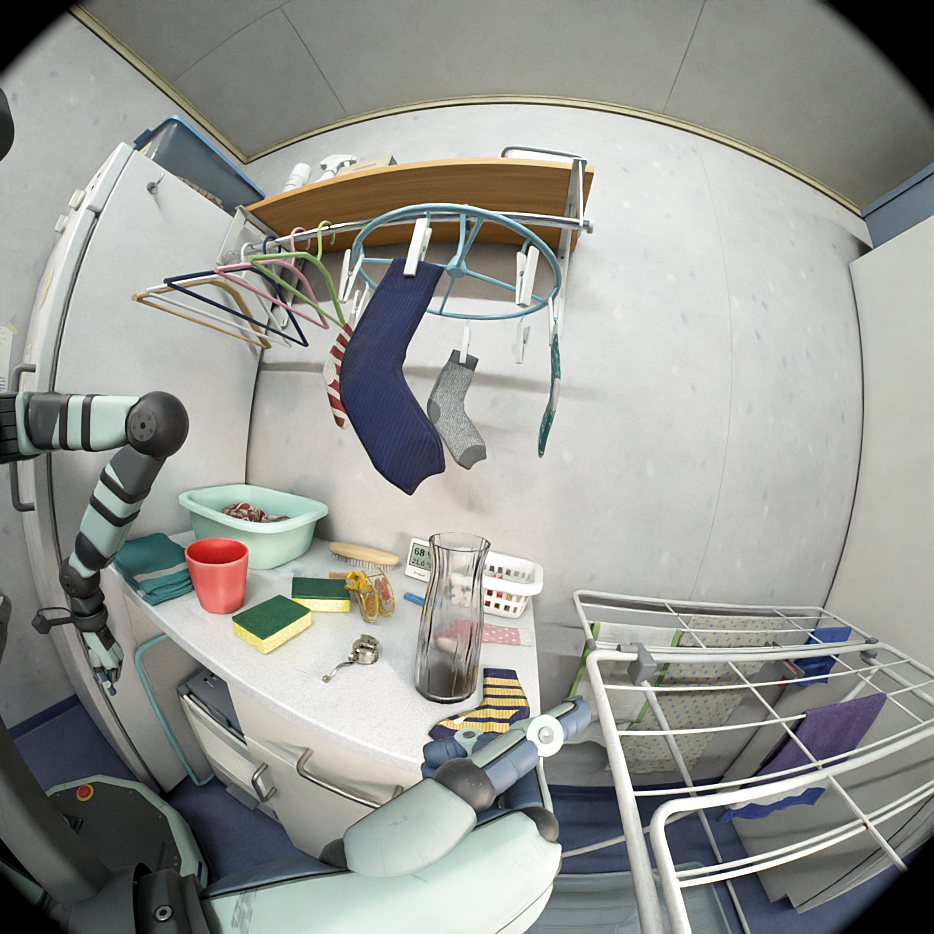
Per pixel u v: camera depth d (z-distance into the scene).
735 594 0.563
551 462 0.649
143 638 0.422
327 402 0.748
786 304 0.464
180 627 0.292
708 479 0.572
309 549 0.684
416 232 0.240
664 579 0.608
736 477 0.553
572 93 0.483
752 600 0.550
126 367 0.381
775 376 0.502
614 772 0.182
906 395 0.250
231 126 0.572
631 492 0.616
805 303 0.443
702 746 0.489
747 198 0.441
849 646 0.255
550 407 0.351
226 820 0.388
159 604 0.313
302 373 0.760
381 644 0.399
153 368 0.446
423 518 0.717
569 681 0.671
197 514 0.510
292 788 0.300
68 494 0.292
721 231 0.489
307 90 0.500
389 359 0.248
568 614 0.662
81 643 0.287
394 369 0.248
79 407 0.200
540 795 0.055
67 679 0.417
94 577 0.244
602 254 0.581
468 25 0.296
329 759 0.265
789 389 0.493
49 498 0.255
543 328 0.630
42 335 0.198
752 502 0.544
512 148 0.390
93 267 0.241
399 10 0.246
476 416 0.675
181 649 0.528
